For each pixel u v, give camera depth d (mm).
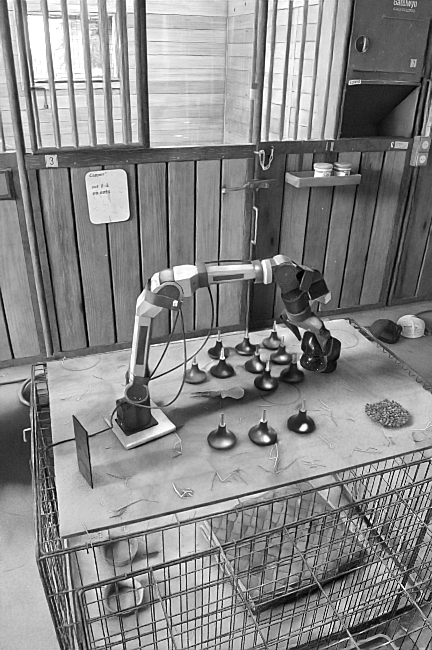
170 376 1567
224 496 1147
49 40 2175
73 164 2524
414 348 3290
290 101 4665
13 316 2854
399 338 3403
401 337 3416
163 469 1218
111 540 1050
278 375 1584
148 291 1139
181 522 1097
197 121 6161
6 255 2682
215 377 1567
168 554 1881
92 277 2848
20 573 1803
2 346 2914
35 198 2537
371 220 3402
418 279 3820
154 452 1269
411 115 3154
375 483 2239
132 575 1000
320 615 1676
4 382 2823
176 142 6194
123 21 2309
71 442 1292
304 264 3382
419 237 3621
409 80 3007
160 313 3104
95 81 5583
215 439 1287
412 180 3368
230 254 3083
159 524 2003
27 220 2580
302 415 1341
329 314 3656
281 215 3161
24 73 2192
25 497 2121
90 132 2428
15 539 1932
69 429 1336
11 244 2665
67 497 1131
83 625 907
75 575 1789
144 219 2793
